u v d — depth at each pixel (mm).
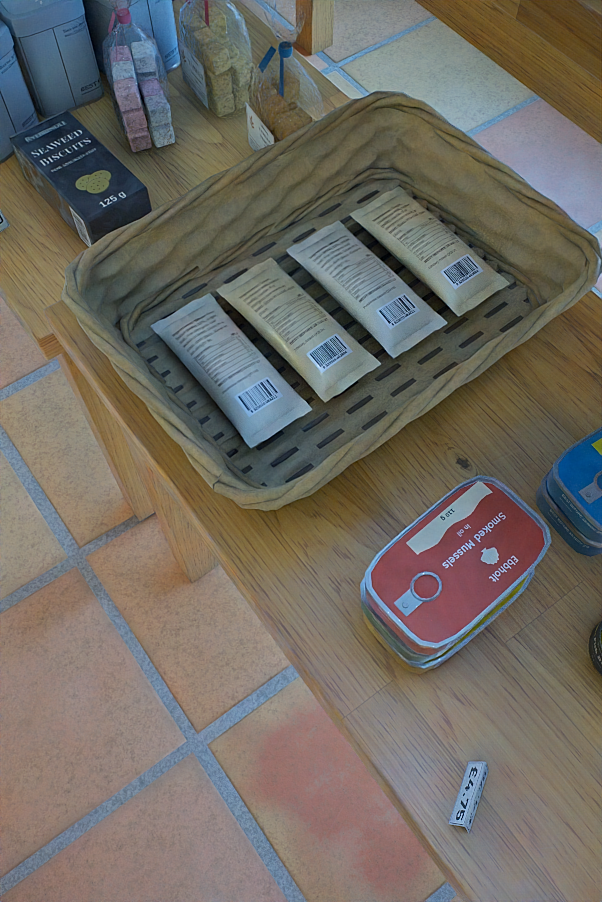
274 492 477
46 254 755
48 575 1102
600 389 586
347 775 977
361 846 940
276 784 973
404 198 640
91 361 601
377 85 1565
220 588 1089
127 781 976
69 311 624
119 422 600
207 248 625
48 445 1195
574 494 496
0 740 999
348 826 950
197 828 950
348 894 917
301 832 948
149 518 1139
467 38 648
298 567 524
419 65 1592
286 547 530
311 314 578
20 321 737
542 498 528
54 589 1090
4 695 1025
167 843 943
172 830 950
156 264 603
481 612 437
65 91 826
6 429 1209
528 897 434
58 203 750
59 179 732
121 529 1133
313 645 500
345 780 974
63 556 1113
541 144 1485
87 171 737
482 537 458
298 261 616
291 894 919
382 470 556
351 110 636
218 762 986
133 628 1064
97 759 987
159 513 929
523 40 602
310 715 1010
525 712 480
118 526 1135
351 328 605
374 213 633
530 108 1530
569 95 593
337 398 576
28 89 830
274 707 1015
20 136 759
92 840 946
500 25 612
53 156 747
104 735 1001
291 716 1010
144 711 1014
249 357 562
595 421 573
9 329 1296
